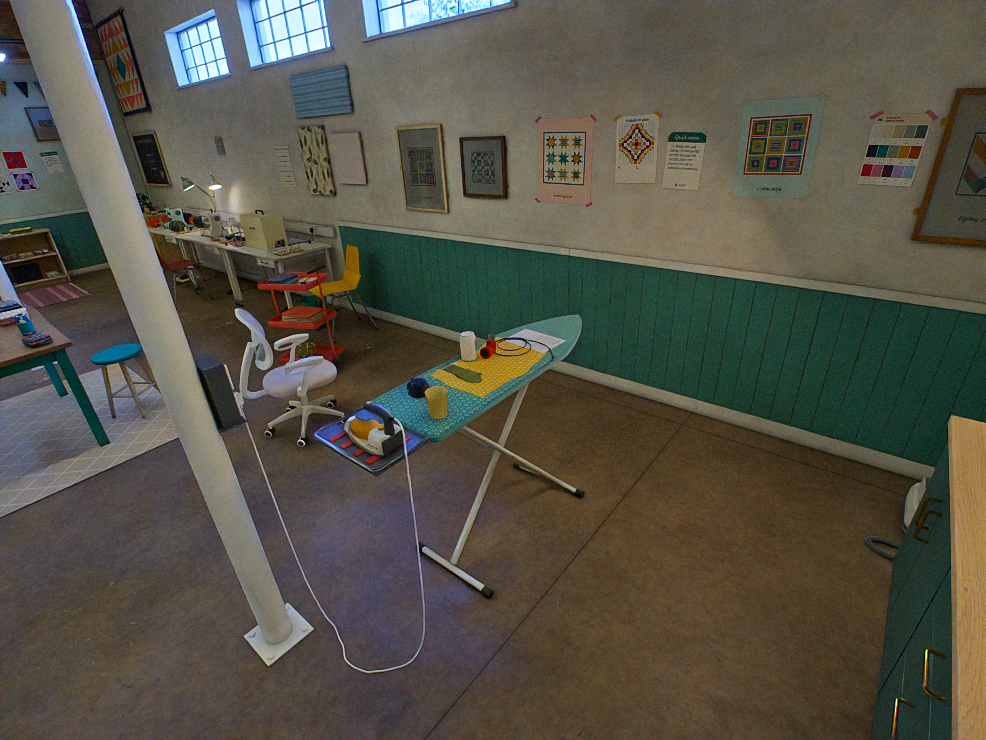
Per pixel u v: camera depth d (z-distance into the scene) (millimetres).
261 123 5224
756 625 1874
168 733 1620
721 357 2993
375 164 4324
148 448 3177
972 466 1446
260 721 1647
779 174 2442
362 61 3950
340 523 2491
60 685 1778
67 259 7615
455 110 3556
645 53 2619
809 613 1904
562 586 2087
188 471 2942
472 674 1766
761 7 2229
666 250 2966
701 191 2711
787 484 2578
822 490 2521
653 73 2633
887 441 2578
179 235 6221
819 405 2733
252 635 1927
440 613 1999
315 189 4992
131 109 7214
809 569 2090
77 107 1051
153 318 1279
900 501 2416
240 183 6021
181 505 2667
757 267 2677
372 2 3774
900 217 2203
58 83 1022
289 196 5417
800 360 2708
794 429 2868
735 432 3025
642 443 2974
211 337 4941
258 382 3974
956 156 1997
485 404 1737
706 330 2989
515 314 3937
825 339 2588
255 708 1687
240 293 5743
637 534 2327
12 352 2800
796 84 2260
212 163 6299
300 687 1748
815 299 2547
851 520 2325
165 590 2157
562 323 2384
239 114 5437
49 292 6894
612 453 2901
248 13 4807
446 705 1672
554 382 3724
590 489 2629
